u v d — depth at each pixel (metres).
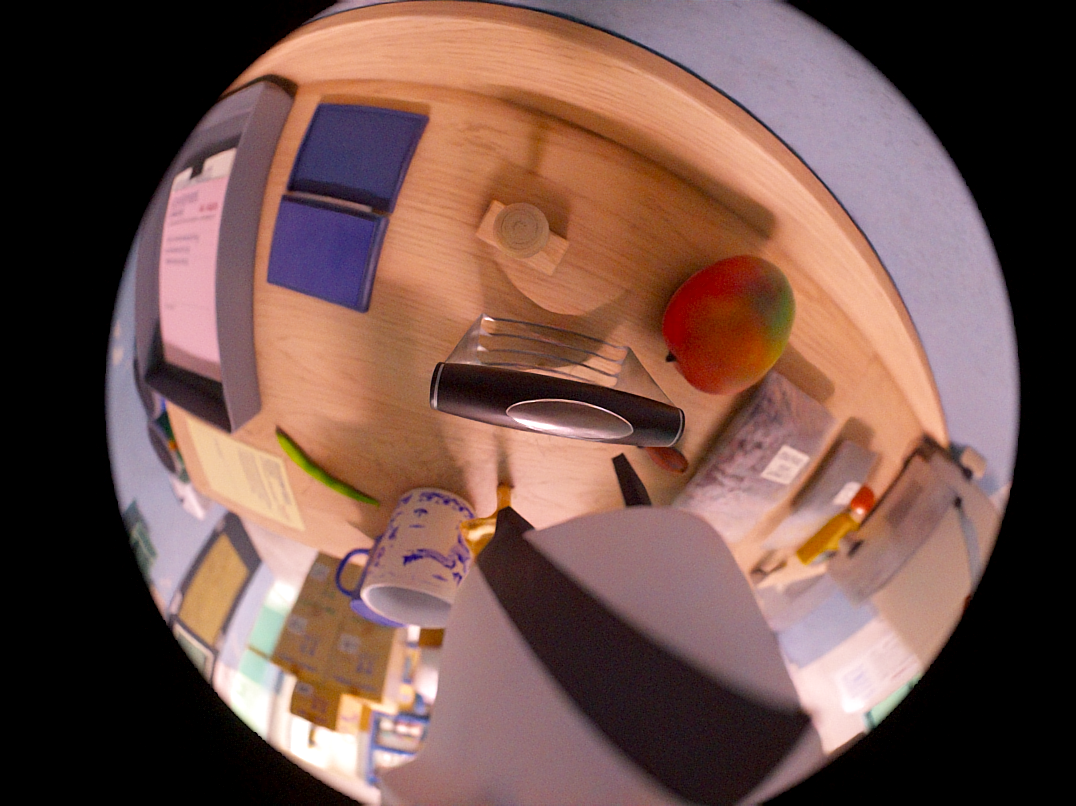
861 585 0.474
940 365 0.182
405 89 0.128
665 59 0.085
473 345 0.192
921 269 0.105
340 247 0.167
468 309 0.216
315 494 0.283
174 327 0.145
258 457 0.248
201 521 0.937
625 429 0.136
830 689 1.069
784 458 0.276
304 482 0.273
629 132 0.148
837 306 0.248
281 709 1.009
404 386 0.237
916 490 0.420
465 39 0.079
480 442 0.273
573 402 0.128
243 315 0.167
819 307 0.247
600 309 0.228
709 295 0.170
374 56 0.085
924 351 0.196
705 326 0.170
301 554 1.626
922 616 0.342
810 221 0.141
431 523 0.249
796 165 0.108
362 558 0.346
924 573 0.434
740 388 0.191
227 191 0.096
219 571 1.038
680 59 0.081
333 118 0.124
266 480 0.265
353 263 0.174
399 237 0.183
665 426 0.141
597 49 0.079
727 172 0.145
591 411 0.130
